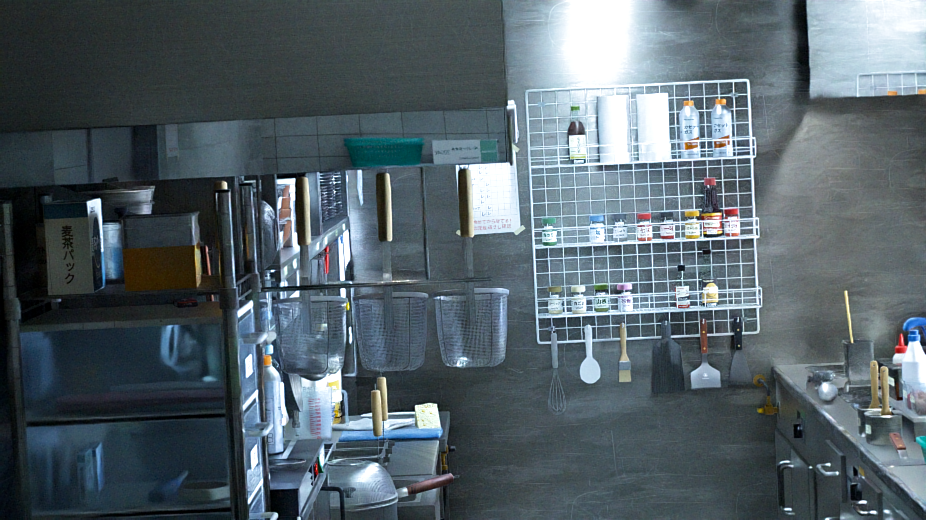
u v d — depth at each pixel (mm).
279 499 4037
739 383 7663
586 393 7733
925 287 7690
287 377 5194
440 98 3012
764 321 7706
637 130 7668
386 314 3979
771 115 7657
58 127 3022
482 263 7707
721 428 7734
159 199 4415
